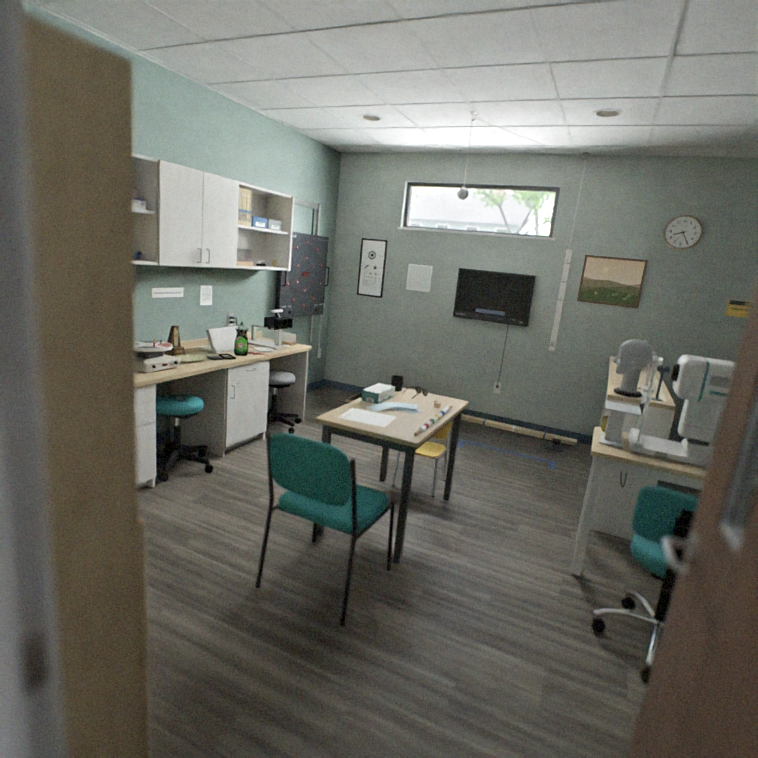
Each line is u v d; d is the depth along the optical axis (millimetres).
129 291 1062
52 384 946
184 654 1971
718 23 2136
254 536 2840
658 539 2004
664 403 3025
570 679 2038
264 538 2378
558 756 1699
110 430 1082
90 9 2612
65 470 1002
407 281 5549
